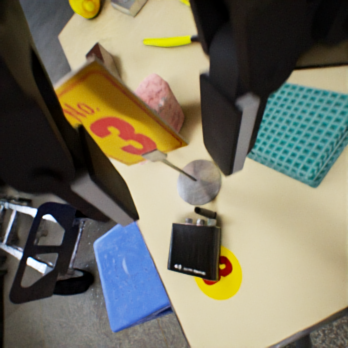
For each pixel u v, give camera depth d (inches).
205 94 2.57
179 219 9.00
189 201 8.79
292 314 6.09
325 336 25.35
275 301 6.39
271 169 7.59
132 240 22.95
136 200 10.64
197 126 9.96
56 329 49.73
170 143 5.58
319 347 25.35
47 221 65.57
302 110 6.79
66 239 39.84
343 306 5.58
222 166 3.20
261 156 7.29
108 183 2.23
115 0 17.60
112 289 22.43
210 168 8.68
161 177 10.21
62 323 49.26
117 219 2.71
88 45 19.59
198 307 7.53
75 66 19.76
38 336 52.34
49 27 128.20
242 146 2.59
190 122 10.26
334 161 6.49
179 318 7.78
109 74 3.32
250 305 6.71
